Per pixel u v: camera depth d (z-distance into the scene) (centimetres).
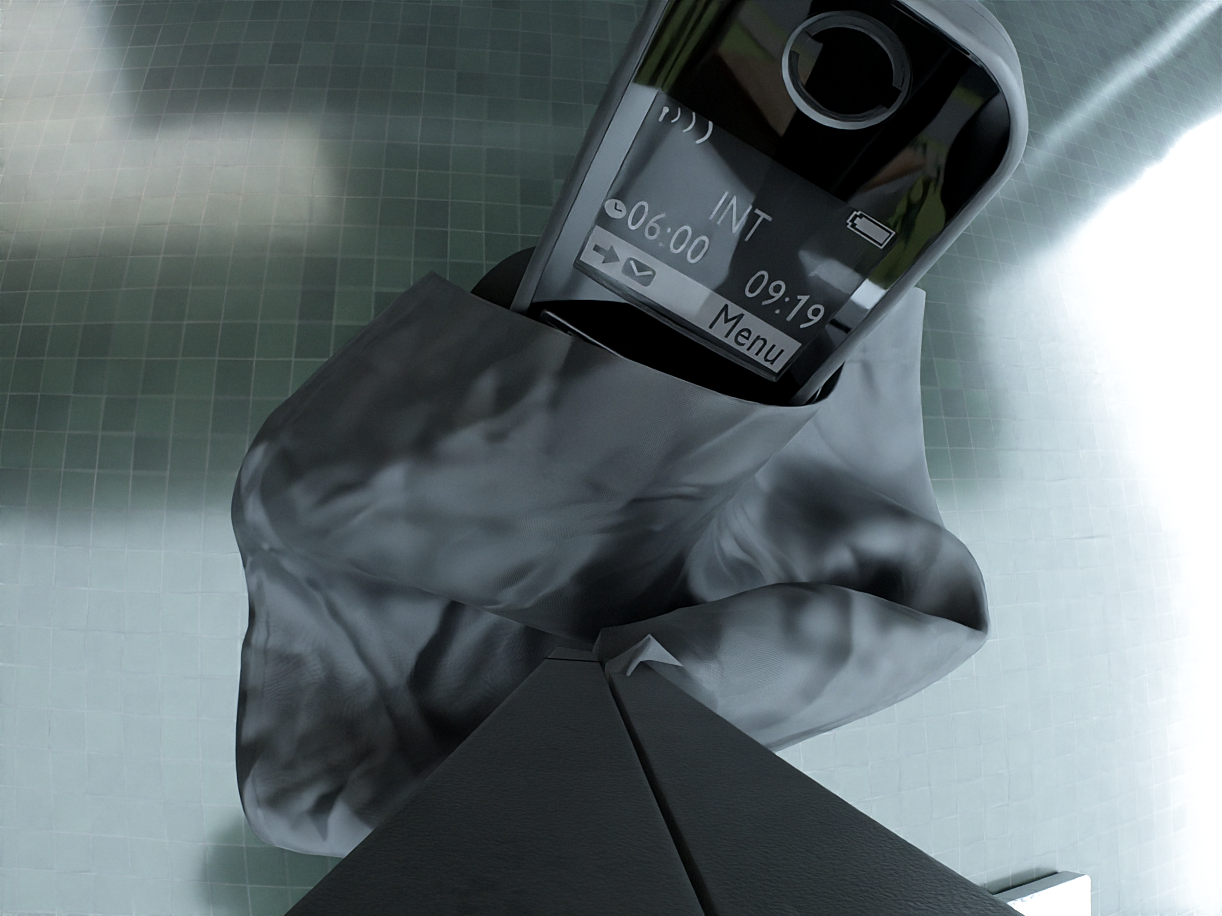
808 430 19.9
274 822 17.0
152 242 20.9
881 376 21.2
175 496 19.3
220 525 19.4
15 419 18.6
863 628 13.8
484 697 18.4
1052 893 20.4
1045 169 30.6
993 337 27.0
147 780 17.2
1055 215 29.9
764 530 17.6
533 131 24.8
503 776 5.8
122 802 16.9
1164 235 31.9
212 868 17.0
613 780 6.1
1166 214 32.5
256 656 18.5
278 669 18.5
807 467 19.5
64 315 19.7
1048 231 29.4
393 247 22.6
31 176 20.4
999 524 24.9
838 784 21.3
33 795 16.2
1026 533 25.1
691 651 10.8
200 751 17.8
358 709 18.2
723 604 12.2
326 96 23.4
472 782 5.6
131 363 19.9
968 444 25.4
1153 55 37.1
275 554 17.2
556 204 11.7
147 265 20.7
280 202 22.1
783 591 13.5
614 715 8.0
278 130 22.7
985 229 28.4
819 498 18.6
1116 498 26.6
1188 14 40.4
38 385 19.0
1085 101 33.2
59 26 22.0
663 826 5.3
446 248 22.9
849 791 21.3
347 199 22.6
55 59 21.6
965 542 24.4
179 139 21.9
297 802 16.8
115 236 20.6
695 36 8.9
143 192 21.2
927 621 15.6
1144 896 22.5
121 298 20.2
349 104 23.5
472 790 5.4
